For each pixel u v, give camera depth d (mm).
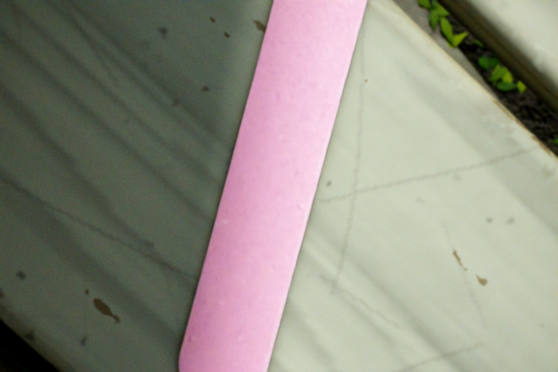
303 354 223
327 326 223
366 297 223
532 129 955
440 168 222
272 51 217
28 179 217
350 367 224
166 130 218
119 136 218
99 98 217
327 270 222
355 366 224
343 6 217
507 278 224
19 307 219
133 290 220
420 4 940
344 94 220
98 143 218
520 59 223
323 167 221
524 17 221
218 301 220
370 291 223
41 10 215
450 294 224
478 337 225
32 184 217
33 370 244
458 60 947
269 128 218
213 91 218
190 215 220
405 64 220
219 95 218
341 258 222
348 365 224
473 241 223
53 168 217
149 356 221
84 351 220
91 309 220
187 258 220
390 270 223
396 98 220
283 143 219
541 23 221
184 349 220
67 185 218
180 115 218
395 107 221
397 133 221
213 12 217
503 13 221
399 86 220
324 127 219
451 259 223
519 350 225
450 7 230
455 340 225
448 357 225
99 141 218
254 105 218
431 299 224
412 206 222
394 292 223
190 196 219
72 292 219
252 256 220
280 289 221
